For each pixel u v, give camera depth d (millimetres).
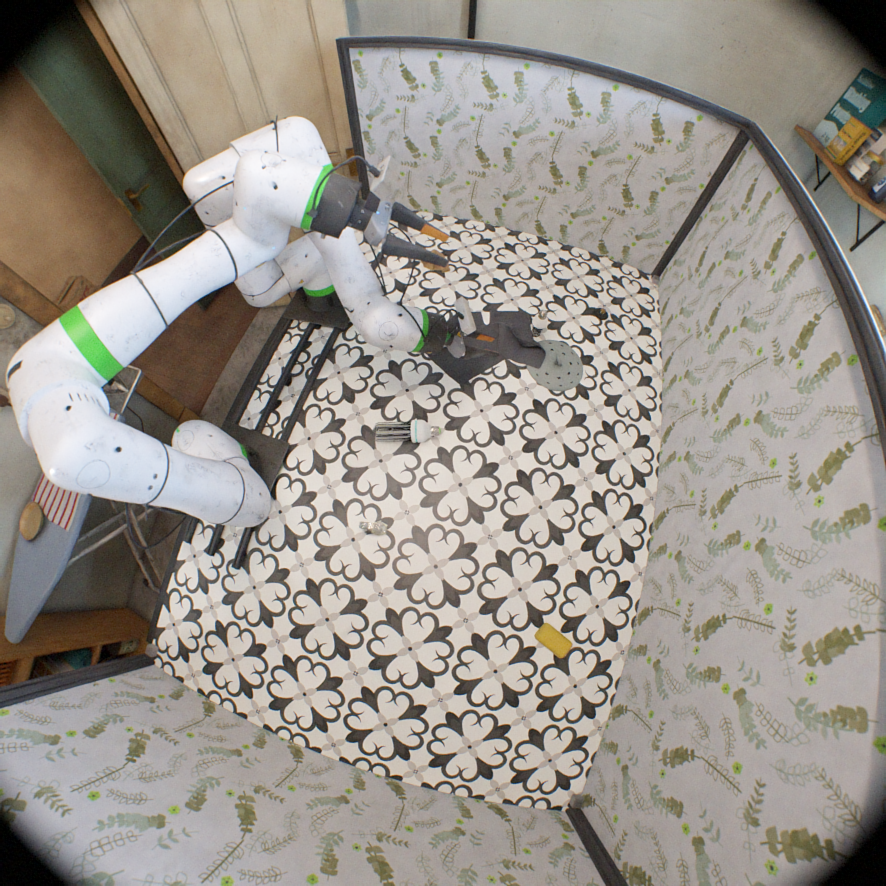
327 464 948
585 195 1034
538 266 1214
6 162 1097
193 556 845
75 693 450
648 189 916
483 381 1040
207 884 248
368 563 863
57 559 782
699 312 870
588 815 575
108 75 846
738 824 273
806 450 423
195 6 575
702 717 444
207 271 452
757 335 596
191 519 861
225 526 880
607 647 792
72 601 1122
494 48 642
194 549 852
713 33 673
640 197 956
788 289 500
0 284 624
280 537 877
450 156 1042
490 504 920
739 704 384
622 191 964
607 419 1008
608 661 779
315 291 1011
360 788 593
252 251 493
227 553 855
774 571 428
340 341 1081
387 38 656
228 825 359
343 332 1093
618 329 1126
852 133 577
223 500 553
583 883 388
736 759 336
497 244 1250
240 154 463
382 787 621
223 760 512
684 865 302
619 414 1015
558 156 930
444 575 858
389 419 994
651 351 1101
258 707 717
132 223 2197
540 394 1030
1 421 744
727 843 269
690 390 866
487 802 642
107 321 351
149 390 1434
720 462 667
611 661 778
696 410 816
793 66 638
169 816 323
